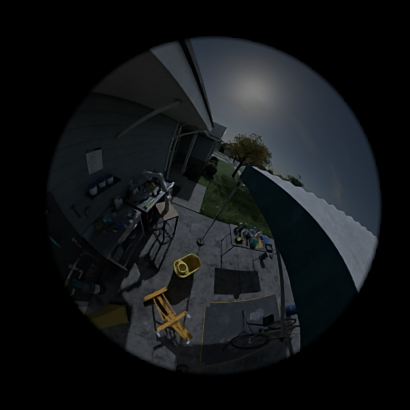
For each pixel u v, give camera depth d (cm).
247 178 102.1
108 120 31.7
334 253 11.4
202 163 597.1
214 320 92.3
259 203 66.5
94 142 30.9
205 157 572.2
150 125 101.0
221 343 50.3
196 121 119.5
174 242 198.1
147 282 106.2
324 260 14.0
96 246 49.7
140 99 39.5
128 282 85.9
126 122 56.2
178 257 175.2
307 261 20.3
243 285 173.7
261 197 66.8
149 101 48.0
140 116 69.7
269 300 146.8
